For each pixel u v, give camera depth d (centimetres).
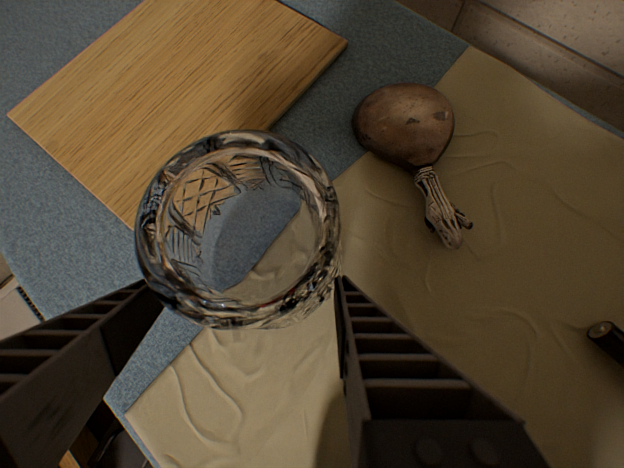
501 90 20.8
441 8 35.0
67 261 18.9
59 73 22.7
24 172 21.0
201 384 16.3
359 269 17.7
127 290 10.5
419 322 16.7
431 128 18.2
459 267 17.4
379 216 18.6
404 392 6.4
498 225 18.0
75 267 18.7
